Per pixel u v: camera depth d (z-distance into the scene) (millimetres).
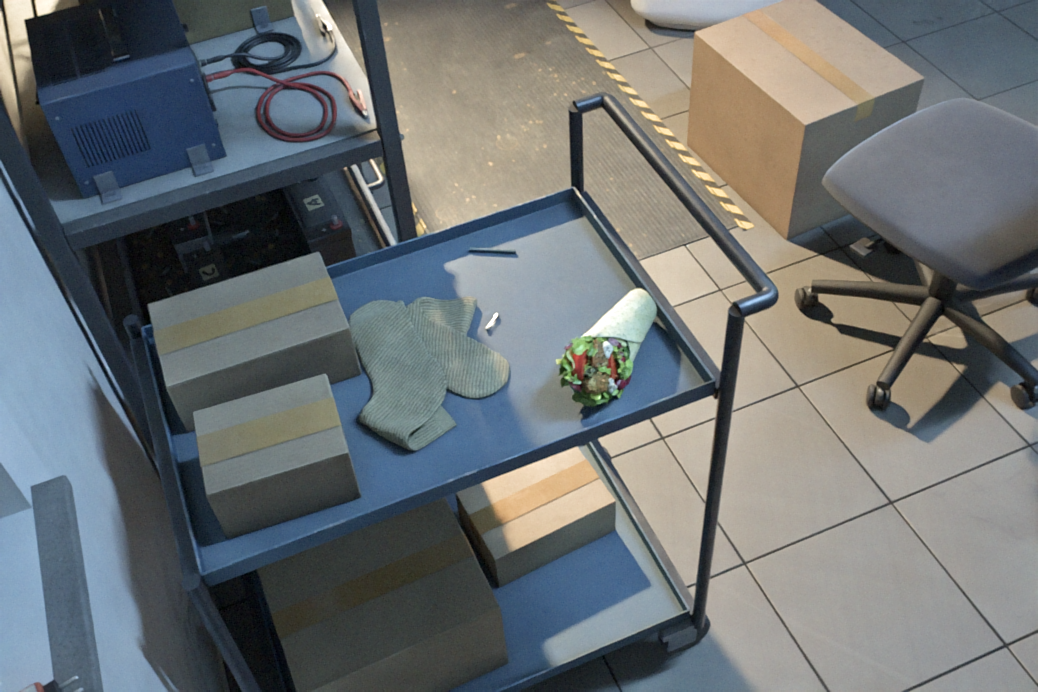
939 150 2199
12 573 1004
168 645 1513
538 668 1861
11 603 982
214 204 1627
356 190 2172
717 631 2031
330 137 1674
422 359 1515
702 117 2881
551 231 1690
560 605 1939
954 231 2040
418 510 1861
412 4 3635
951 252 2015
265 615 1946
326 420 1337
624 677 1984
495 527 1942
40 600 982
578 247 1660
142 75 1522
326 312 1467
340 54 1830
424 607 1736
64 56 1571
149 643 1387
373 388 1491
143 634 1369
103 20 1580
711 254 2718
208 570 1292
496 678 1855
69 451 1308
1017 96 3051
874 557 2110
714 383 1430
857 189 2152
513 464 1379
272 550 1307
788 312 2564
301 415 1346
